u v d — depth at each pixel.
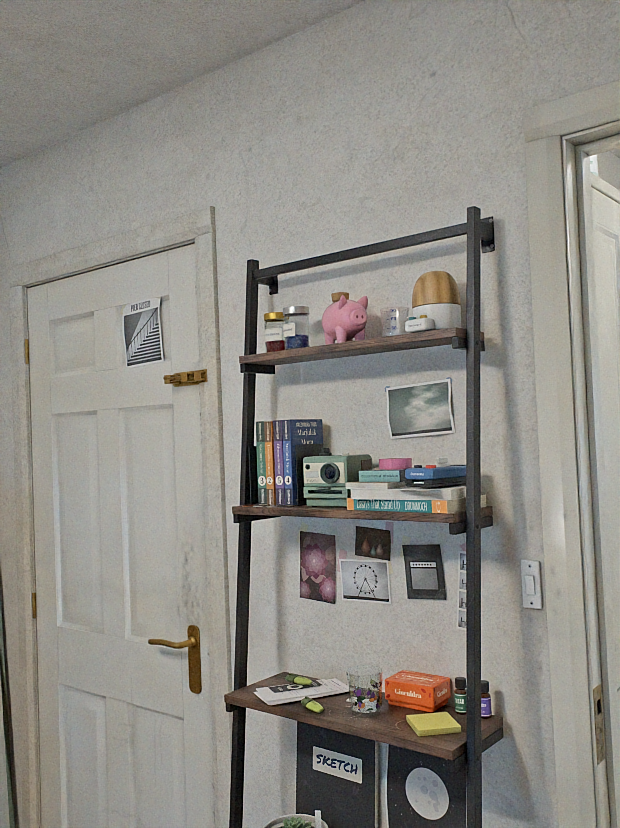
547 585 1.397
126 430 2.185
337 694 1.604
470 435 1.382
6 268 2.544
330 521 1.721
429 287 1.441
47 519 2.408
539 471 1.423
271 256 1.828
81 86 2.002
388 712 1.489
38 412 2.438
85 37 1.766
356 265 1.676
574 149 1.425
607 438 1.674
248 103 1.872
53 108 2.125
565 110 1.375
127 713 2.168
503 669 1.468
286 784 1.803
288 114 1.794
